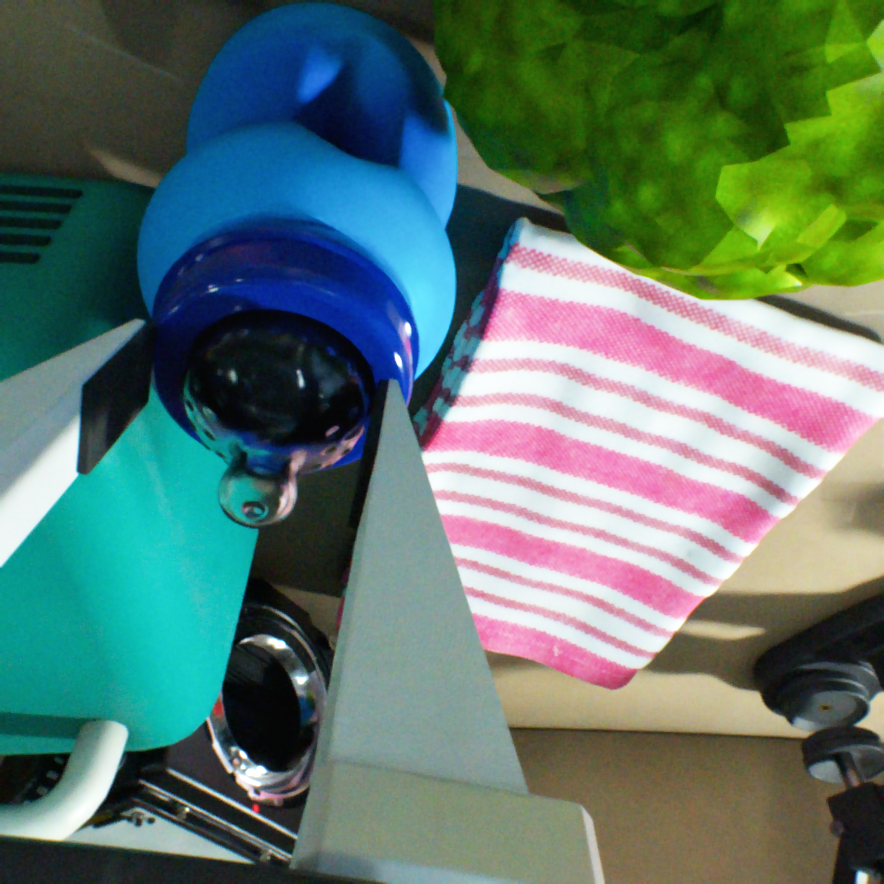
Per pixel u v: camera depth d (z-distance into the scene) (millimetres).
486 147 178
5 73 270
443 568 116
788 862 486
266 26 230
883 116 135
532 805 79
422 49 262
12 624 245
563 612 436
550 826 78
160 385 178
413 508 129
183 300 165
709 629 465
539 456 362
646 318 311
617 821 497
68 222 245
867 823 417
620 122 154
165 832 365
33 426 124
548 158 171
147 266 192
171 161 286
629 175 157
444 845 73
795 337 313
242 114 216
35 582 232
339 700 89
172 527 247
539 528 391
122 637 252
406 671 96
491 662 488
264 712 472
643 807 503
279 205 177
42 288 220
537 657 449
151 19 258
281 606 432
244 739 439
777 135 140
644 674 496
